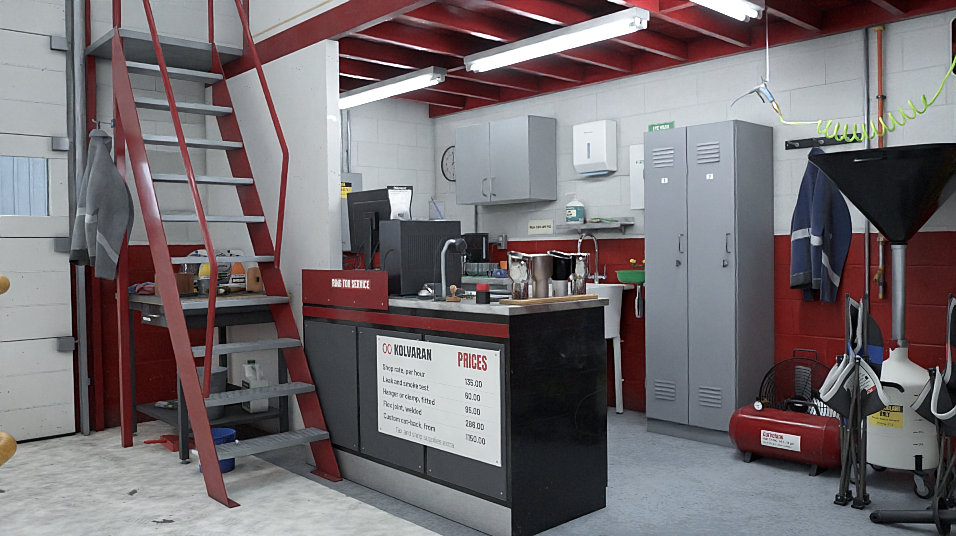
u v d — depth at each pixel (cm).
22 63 442.6
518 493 287.8
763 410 386.7
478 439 296.3
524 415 289.7
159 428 480.1
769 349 435.9
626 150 514.1
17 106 441.1
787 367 434.8
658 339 446.4
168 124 507.3
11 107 439.0
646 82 500.7
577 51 463.0
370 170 618.7
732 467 379.2
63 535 297.7
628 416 497.7
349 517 316.4
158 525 308.6
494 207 610.5
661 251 443.3
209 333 341.0
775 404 405.3
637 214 508.9
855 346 333.3
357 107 609.7
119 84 421.9
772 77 436.7
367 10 377.2
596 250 527.1
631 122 510.4
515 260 292.5
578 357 311.1
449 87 558.6
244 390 371.3
